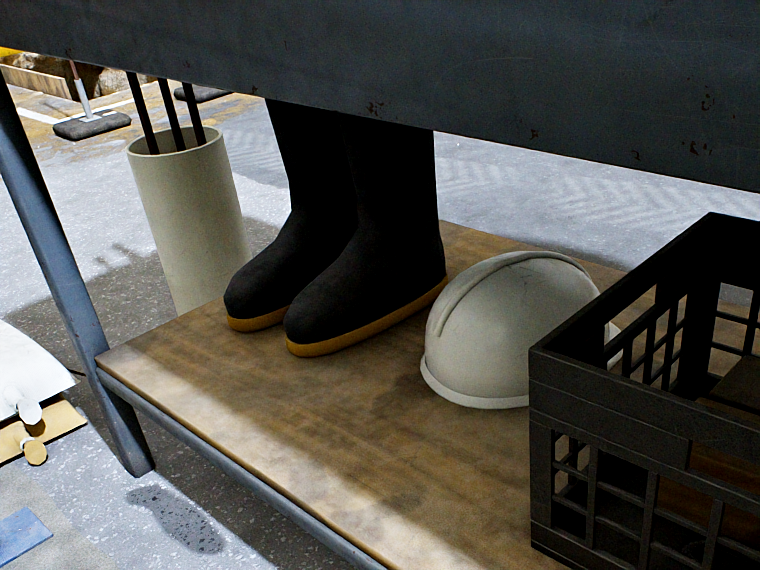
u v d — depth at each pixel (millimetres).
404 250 1133
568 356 680
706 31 312
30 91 3904
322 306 1082
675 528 765
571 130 379
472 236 1398
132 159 1324
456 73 412
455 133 435
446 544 793
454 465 891
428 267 1171
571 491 785
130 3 605
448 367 978
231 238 1426
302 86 507
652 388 578
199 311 1262
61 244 1080
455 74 413
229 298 1167
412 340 1125
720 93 320
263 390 1055
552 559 763
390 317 1147
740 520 726
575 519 788
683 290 823
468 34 394
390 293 1130
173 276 1447
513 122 401
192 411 1031
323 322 1084
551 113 382
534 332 938
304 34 481
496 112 406
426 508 838
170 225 1373
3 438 1356
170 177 1319
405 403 1000
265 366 1105
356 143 1042
